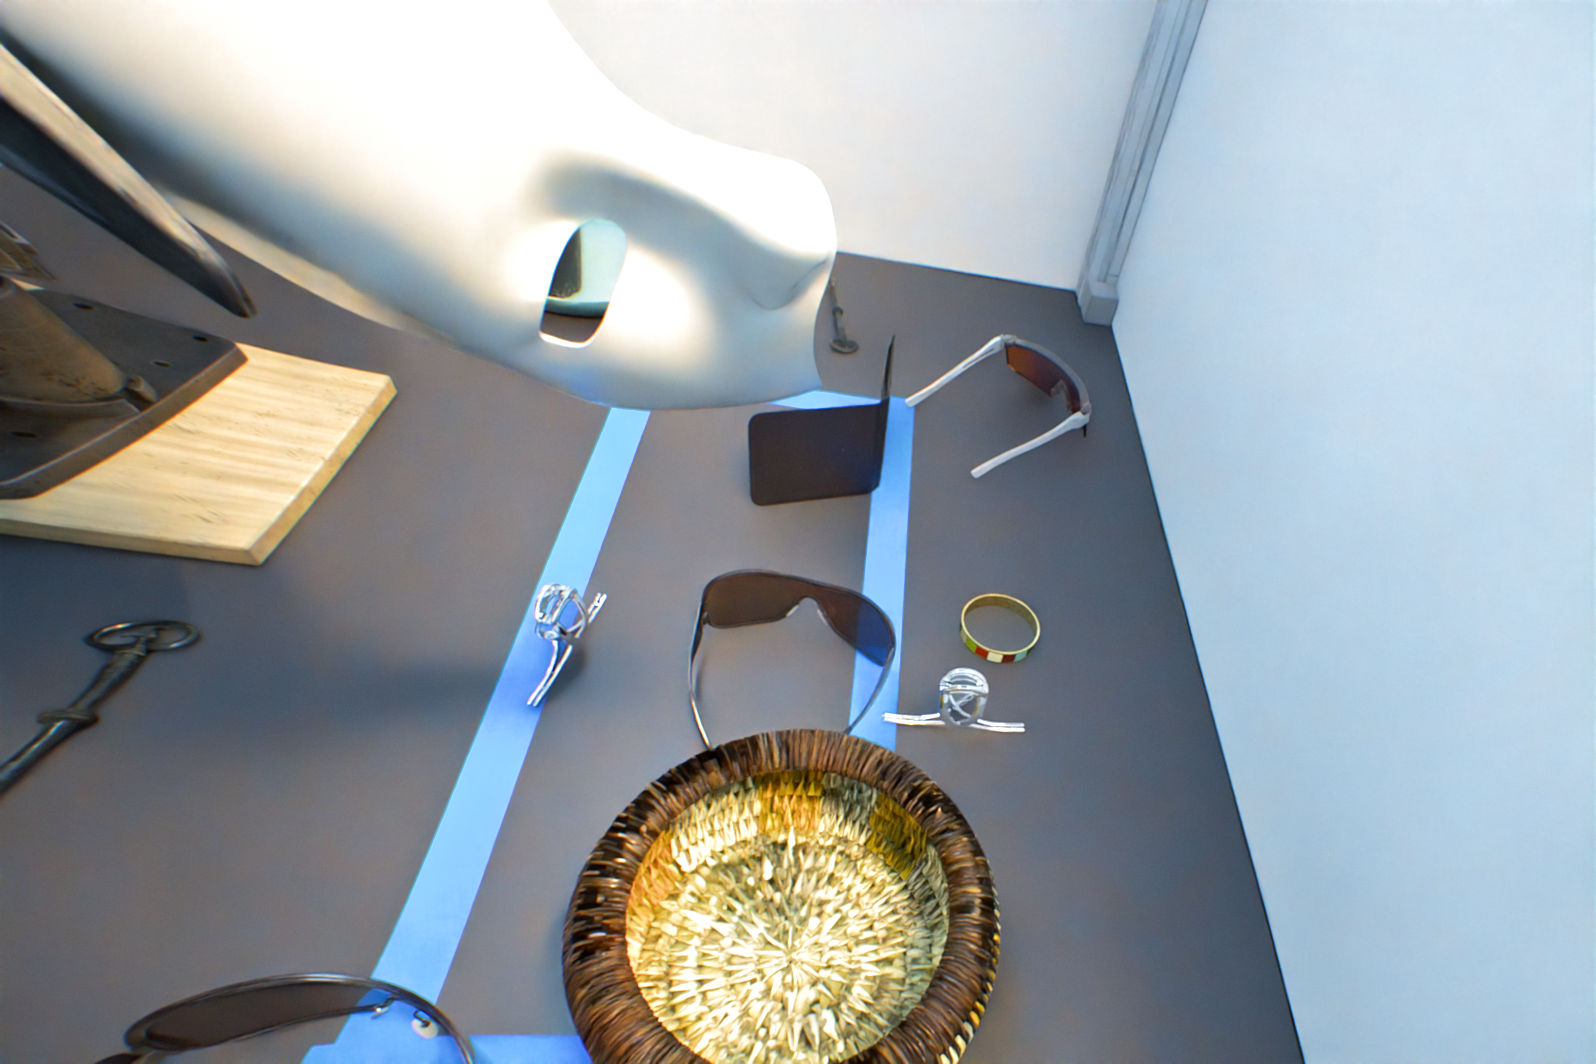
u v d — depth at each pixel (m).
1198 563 0.723
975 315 1.001
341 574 0.599
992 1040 0.480
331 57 0.162
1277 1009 0.524
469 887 0.479
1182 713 0.665
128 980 0.436
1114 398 0.942
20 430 0.595
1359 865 0.471
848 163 0.960
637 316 0.218
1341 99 0.566
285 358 0.702
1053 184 0.985
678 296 0.215
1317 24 0.614
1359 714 0.484
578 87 0.174
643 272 0.211
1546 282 0.381
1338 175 0.557
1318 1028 0.495
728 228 0.195
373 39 0.161
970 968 0.406
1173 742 0.644
